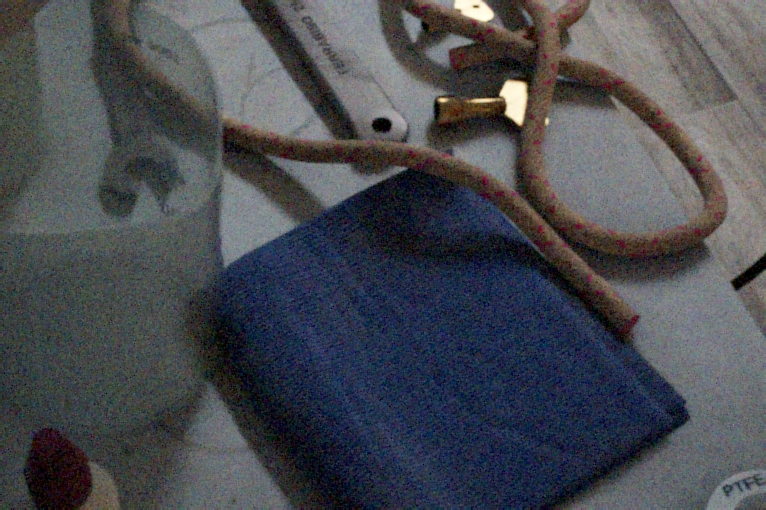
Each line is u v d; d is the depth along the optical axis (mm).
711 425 623
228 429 616
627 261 673
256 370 616
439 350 635
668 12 1484
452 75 739
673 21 1476
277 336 621
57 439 492
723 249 1308
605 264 671
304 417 600
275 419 607
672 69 1437
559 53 720
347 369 621
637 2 1491
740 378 637
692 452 615
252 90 729
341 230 666
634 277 667
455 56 732
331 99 721
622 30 1467
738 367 640
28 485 503
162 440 612
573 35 1461
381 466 585
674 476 608
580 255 674
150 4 763
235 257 668
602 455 607
